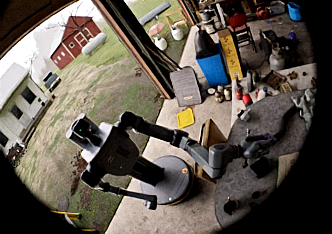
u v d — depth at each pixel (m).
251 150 0.393
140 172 1.150
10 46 0.785
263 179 0.458
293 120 0.548
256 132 0.690
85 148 0.799
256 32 2.473
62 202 1.756
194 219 0.916
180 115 2.173
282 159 0.441
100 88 4.953
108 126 0.848
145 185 1.299
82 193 1.819
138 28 2.182
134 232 1.002
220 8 3.107
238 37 2.213
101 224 1.203
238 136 0.754
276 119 0.645
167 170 1.331
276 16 2.374
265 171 0.471
